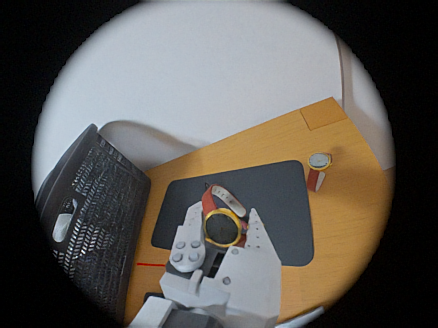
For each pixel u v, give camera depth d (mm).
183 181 485
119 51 317
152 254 401
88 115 463
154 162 658
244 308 64
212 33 293
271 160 361
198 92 404
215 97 414
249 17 266
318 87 372
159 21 273
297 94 394
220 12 261
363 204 222
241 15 264
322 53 305
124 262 391
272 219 289
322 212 252
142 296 345
